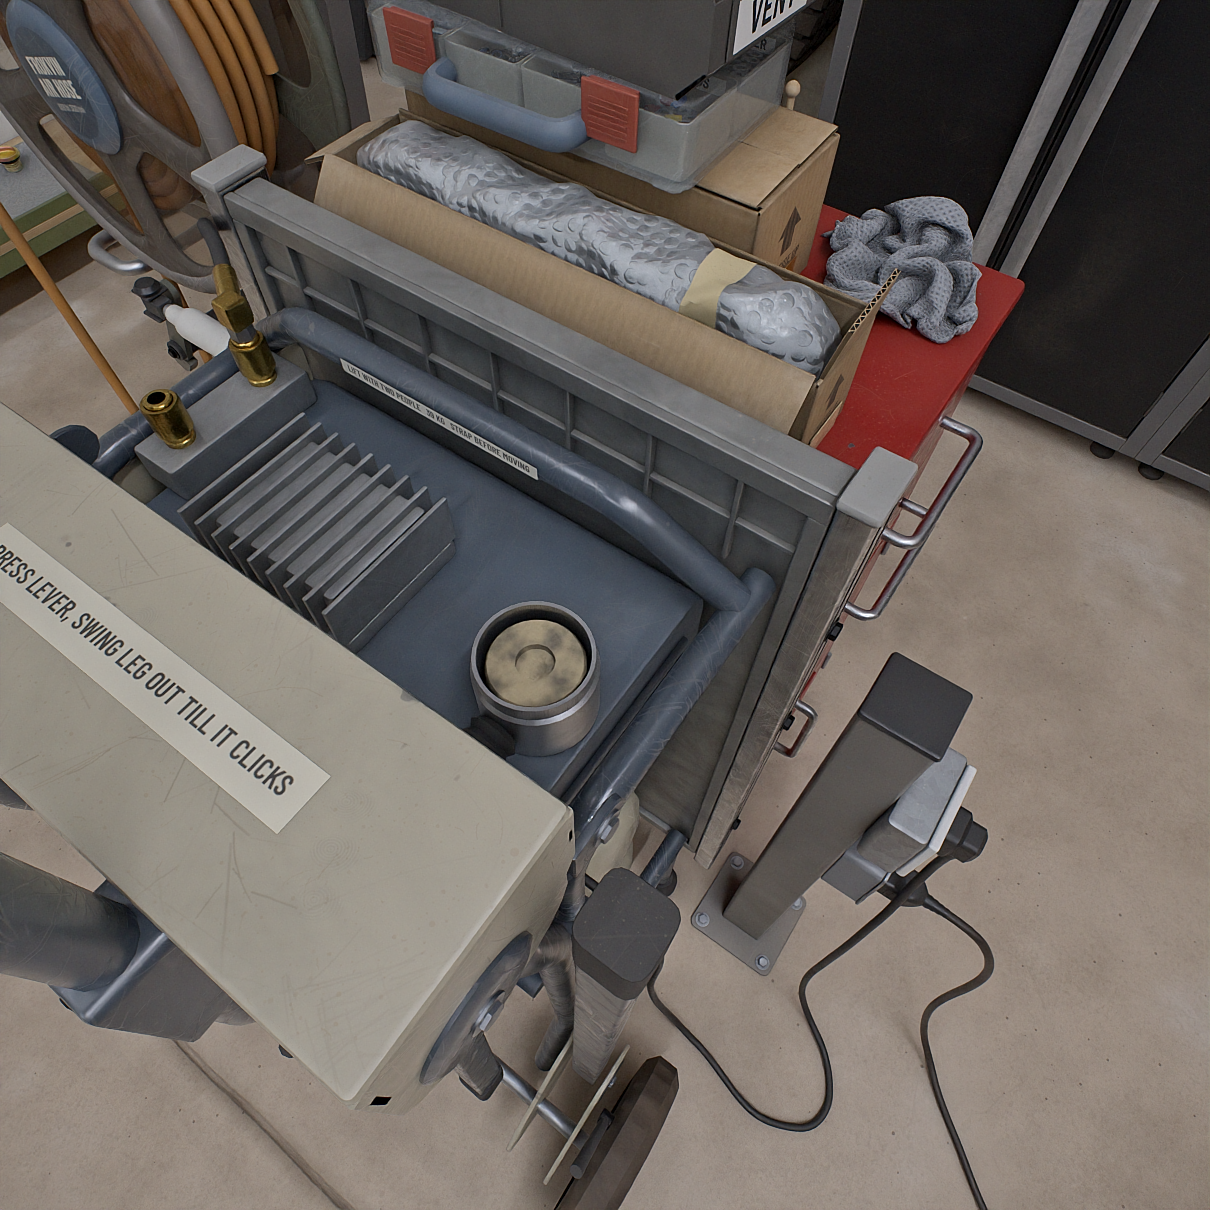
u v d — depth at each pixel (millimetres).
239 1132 1040
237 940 265
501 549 590
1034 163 1344
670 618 560
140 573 342
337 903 272
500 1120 1050
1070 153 1283
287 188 938
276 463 555
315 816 288
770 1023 1113
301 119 775
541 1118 1051
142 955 279
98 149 764
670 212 591
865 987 1139
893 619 1464
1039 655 1428
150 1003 292
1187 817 1274
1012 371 1623
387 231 610
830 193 1588
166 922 268
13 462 375
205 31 689
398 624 556
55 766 296
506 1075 962
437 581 575
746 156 578
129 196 813
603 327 548
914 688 582
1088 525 1585
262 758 298
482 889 275
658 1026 1110
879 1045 1100
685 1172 1022
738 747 753
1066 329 1503
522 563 584
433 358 597
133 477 623
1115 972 1152
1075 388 1571
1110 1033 1111
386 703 311
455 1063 327
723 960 1155
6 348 1824
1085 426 1612
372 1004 256
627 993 331
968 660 1421
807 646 560
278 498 545
